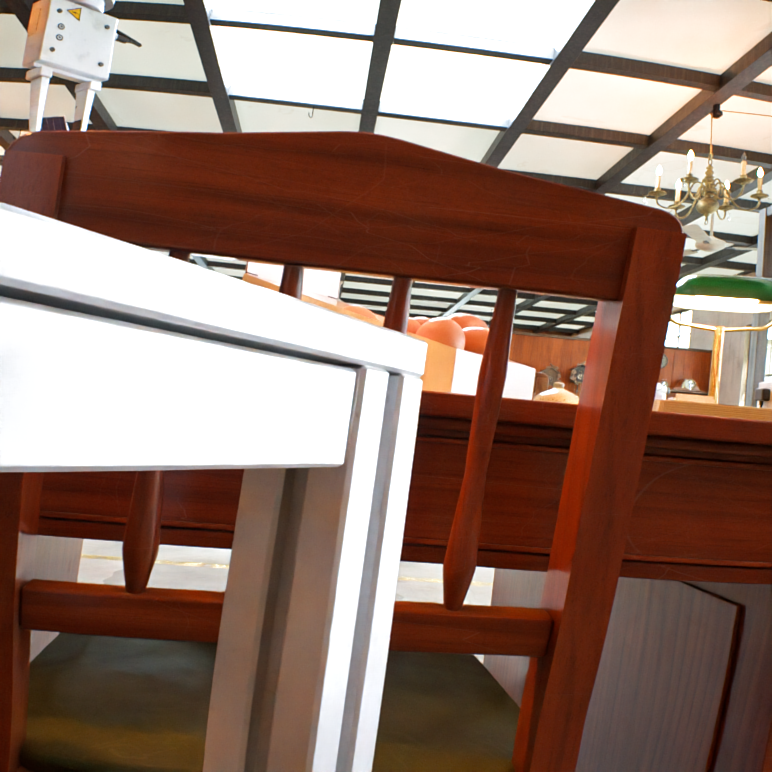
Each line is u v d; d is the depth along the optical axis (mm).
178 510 543
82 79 753
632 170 5422
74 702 512
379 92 4501
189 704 534
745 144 4957
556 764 465
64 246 124
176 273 147
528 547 562
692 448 564
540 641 468
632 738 795
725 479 582
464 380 608
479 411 450
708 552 576
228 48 4253
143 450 145
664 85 4250
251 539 223
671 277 442
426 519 559
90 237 129
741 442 557
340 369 205
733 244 7411
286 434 185
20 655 435
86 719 484
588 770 888
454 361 595
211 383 161
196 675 595
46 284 122
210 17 3777
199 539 543
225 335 165
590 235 439
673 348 8882
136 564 431
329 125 5318
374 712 233
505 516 564
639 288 440
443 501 561
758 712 592
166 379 149
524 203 432
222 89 4632
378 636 232
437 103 4789
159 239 409
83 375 132
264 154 410
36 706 499
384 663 237
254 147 409
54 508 535
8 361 119
